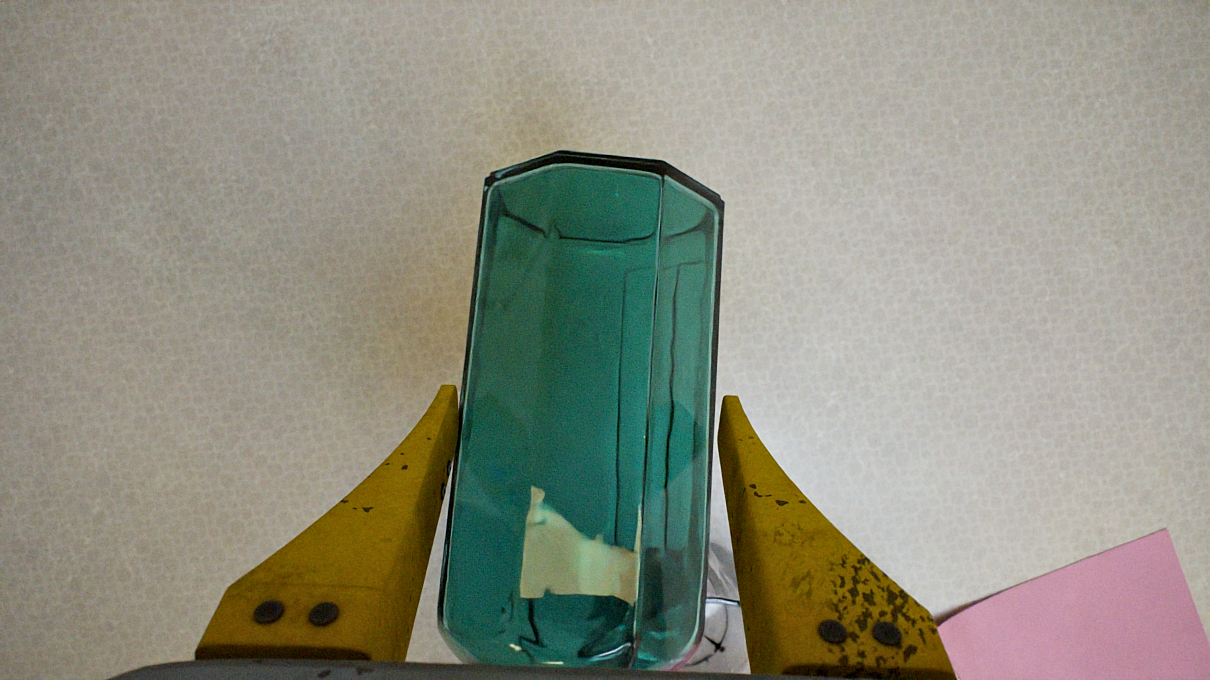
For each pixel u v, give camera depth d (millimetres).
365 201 350
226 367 354
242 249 351
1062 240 352
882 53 347
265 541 359
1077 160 350
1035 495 358
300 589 139
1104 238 352
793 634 136
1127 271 353
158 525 358
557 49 347
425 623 361
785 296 353
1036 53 347
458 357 354
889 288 353
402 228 351
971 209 351
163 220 351
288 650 131
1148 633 361
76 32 346
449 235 351
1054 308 354
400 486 165
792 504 164
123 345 354
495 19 346
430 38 346
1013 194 351
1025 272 353
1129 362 355
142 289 352
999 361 355
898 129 349
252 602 137
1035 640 361
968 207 351
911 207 351
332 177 350
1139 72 348
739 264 352
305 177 350
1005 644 362
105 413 355
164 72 347
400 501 160
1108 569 360
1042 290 353
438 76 347
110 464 357
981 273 353
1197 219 351
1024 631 361
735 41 347
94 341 354
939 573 360
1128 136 349
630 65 347
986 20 346
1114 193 351
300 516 358
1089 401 356
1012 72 348
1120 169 350
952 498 358
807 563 149
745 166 350
